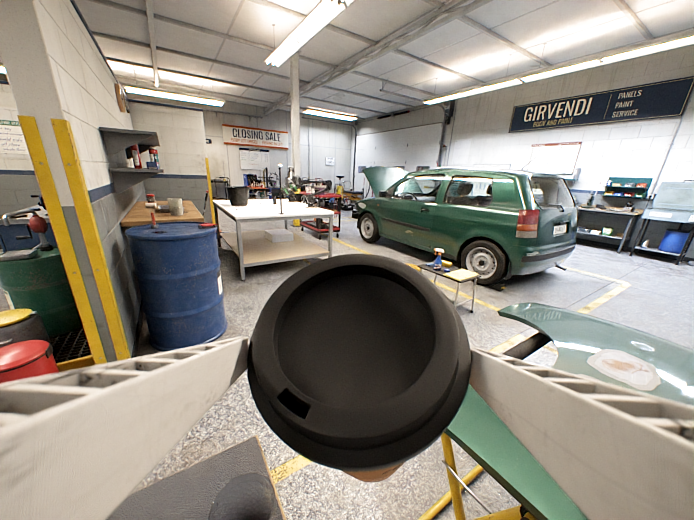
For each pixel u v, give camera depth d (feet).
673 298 10.814
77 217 4.504
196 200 17.413
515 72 20.356
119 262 6.186
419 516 3.548
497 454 1.612
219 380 0.266
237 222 9.996
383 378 0.286
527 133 22.238
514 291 10.862
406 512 3.584
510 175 10.290
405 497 3.751
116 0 13.433
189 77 24.522
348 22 14.544
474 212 11.117
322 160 41.173
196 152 16.661
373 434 0.229
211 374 0.251
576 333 2.973
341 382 0.287
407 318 0.335
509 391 0.234
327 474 3.998
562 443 0.174
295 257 11.722
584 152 19.398
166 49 18.676
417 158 32.005
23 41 3.698
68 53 4.869
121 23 15.607
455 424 1.813
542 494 1.414
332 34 15.873
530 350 3.060
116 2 13.600
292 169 14.308
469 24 13.907
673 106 15.681
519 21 13.813
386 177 18.027
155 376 0.179
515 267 10.176
